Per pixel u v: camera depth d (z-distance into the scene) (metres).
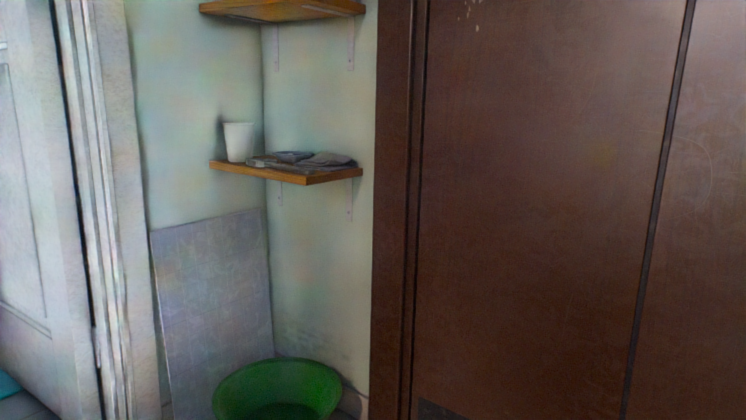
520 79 0.827
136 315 1.036
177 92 1.042
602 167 0.772
